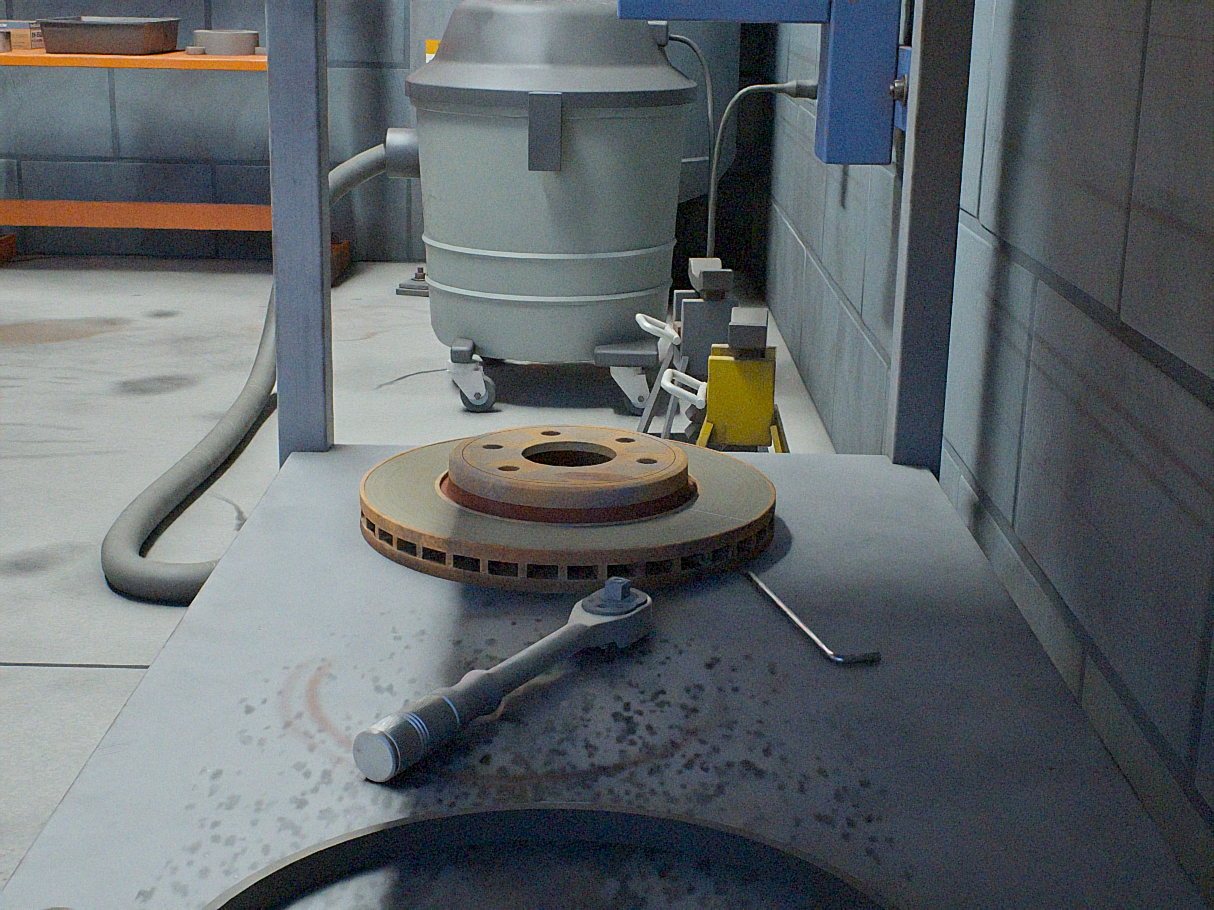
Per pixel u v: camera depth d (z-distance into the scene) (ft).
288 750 2.866
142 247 12.005
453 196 7.856
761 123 11.450
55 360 8.894
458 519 3.784
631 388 7.976
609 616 3.293
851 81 5.757
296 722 2.972
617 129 7.670
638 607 3.343
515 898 2.421
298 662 3.227
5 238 11.706
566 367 8.984
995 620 3.514
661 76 7.811
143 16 11.596
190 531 6.275
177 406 8.029
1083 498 3.620
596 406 8.196
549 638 3.168
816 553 3.897
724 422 5.433
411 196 11.911
